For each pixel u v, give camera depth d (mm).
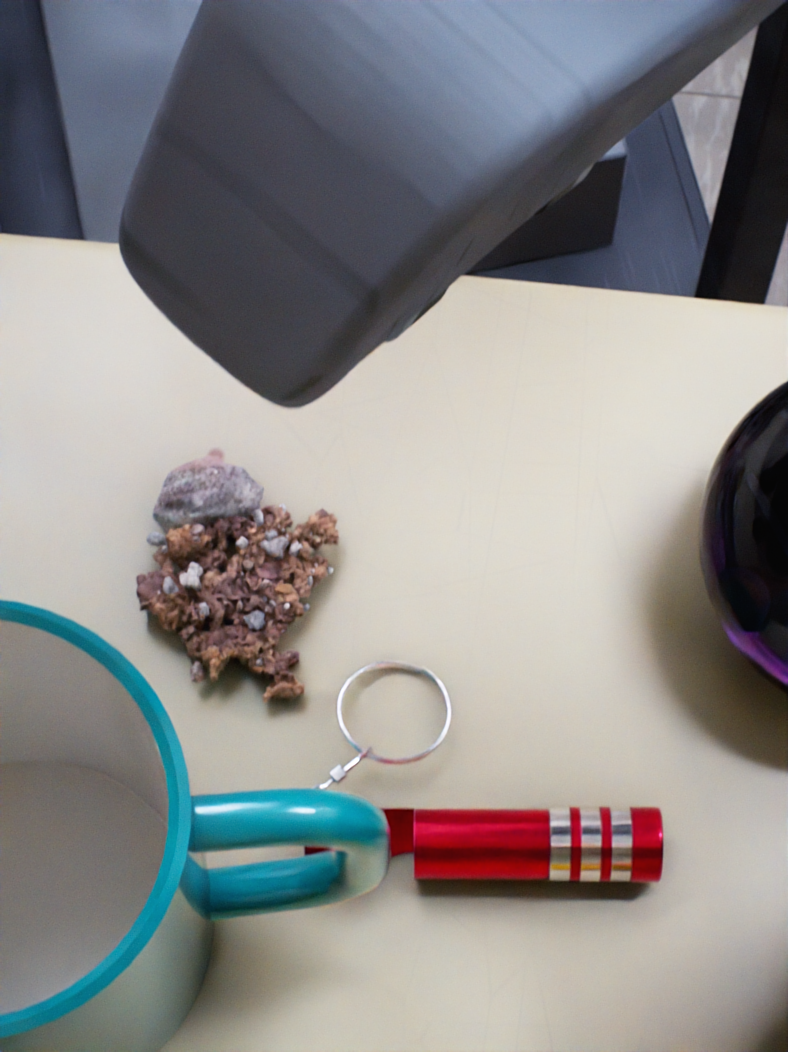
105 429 583
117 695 474
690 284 1361
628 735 556
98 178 1272
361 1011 535
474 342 590
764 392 585
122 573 570
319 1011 535
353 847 473
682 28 332
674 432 582
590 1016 534
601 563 570
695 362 588
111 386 587
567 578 569
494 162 319
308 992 536
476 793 552
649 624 565
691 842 547
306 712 558
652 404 584
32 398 586
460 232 328
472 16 320
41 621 465
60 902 537
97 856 541
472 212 324
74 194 1383
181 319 359
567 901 543
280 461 580
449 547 572
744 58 1663
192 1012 535
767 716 557
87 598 568
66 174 1388
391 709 558
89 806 545
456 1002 535
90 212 1265
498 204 328
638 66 326
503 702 559
